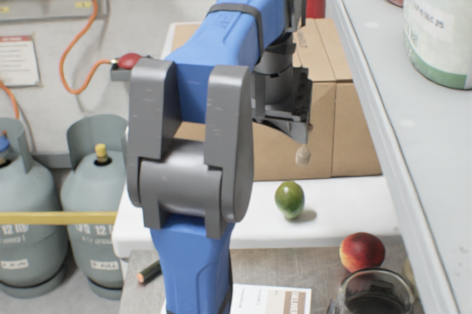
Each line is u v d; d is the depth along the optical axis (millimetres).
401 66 534
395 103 479
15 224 1947
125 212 1127
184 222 539
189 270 543
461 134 437
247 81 492
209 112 488
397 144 407
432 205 371
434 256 315
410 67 532
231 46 533
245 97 492
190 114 537
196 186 501
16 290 2121
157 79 495
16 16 1923
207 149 493
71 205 1937
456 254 333
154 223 527
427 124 450
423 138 435
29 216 1840
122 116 2125
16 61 2009
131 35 1975
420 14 502
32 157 2183
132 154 511
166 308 585
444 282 299
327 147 1150
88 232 1948
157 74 496
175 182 506
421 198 377
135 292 956
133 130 507
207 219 510
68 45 1930
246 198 534
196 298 555
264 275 979
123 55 1936
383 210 1104
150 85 497
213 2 1916
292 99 800
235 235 1072
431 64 497
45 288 2147
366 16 637
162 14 1938
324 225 1076
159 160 512
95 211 1907
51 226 2052
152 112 500
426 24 493
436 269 307
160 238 536
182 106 535
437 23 478
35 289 2127
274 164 1168
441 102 478
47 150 2200
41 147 2194
